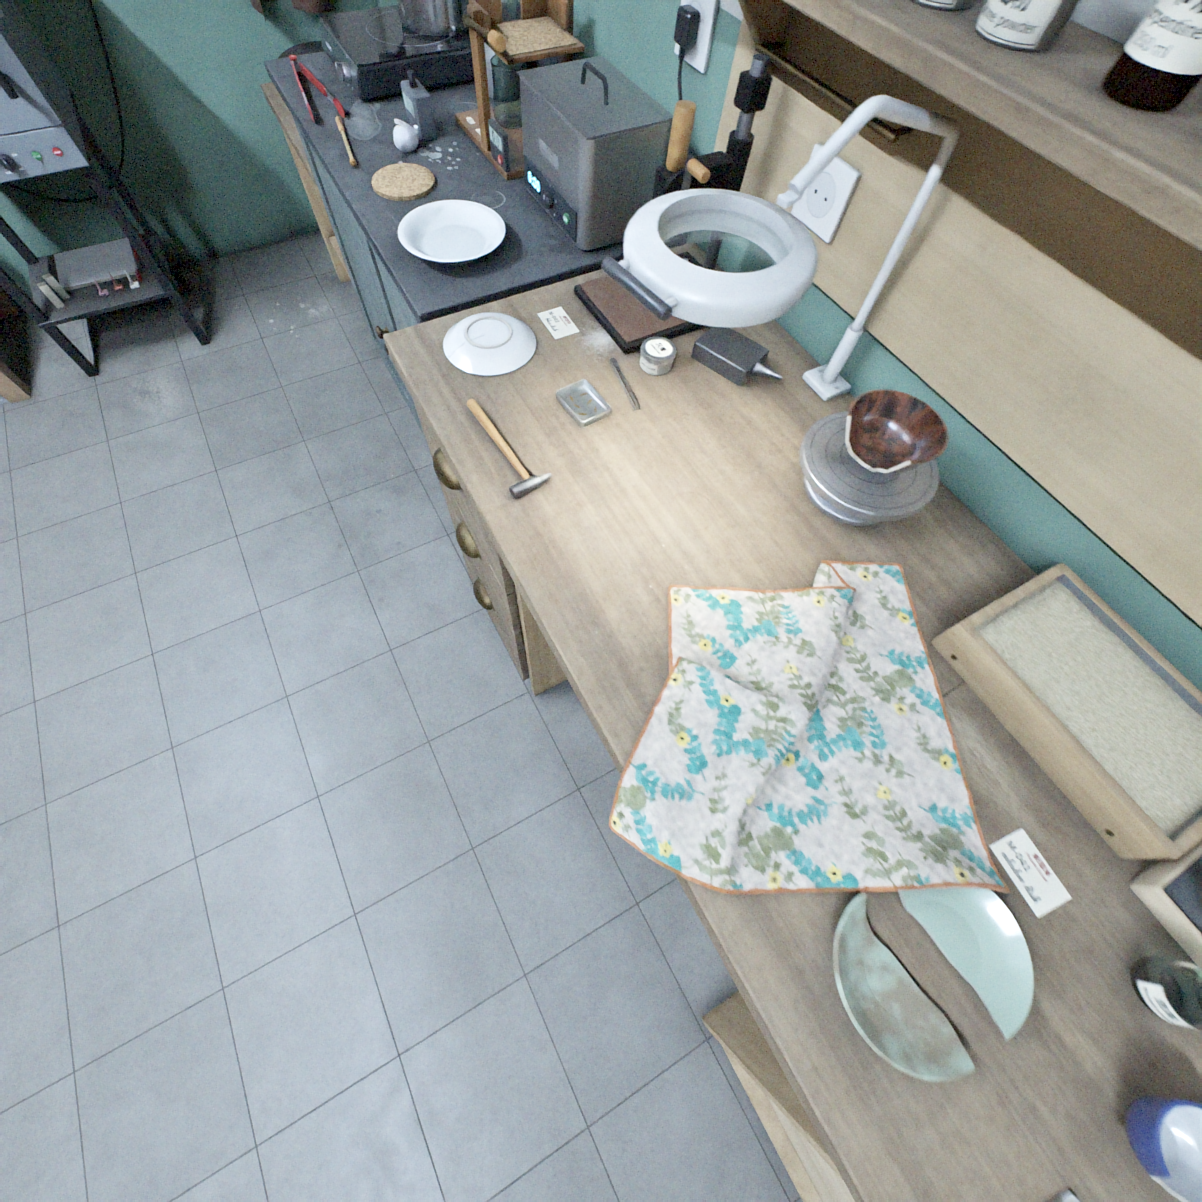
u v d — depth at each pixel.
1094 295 0.523
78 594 1.572
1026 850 0.548
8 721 1.404
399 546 1.685
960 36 0.446
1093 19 0.463
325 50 1.265
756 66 0.672
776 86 0.719
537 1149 1.071
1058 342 0.564
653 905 1.269
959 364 0.661
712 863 0.522
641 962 1.217
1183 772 0.546
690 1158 1.073
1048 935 0.515
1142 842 0.520
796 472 0.762
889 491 0.675
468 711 1.459
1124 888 0.536
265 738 1.408
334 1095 1.096
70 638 1.511
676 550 0.696
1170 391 0.503
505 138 1.010
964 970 0.494
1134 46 0.383
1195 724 0.572
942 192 0.600
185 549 1.652
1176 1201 0.434
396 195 1.021
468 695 1.479
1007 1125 0.452
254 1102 1.087
